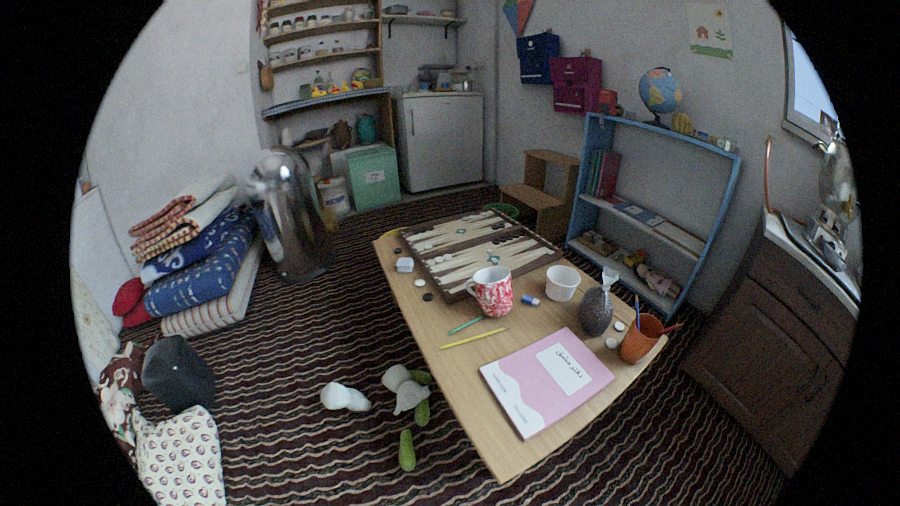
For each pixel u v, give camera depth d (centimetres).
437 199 198.7
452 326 55.9
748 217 59.9
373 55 169.7
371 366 77.6
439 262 74.2
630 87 90.7
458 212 177.3
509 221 95.2
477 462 52.4
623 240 126.1
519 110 168.0
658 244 106.2
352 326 92.0
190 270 68.9
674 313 90.7
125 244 70.8
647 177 101.7
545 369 44.8
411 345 85.8
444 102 172.2
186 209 59.5
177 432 28.0
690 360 60.1
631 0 61.7
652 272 100.5
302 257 109.5
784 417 20.9
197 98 76.1
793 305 25.8
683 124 62.2
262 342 80.2
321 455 49.5
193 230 67.1
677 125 64.6
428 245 81.7
